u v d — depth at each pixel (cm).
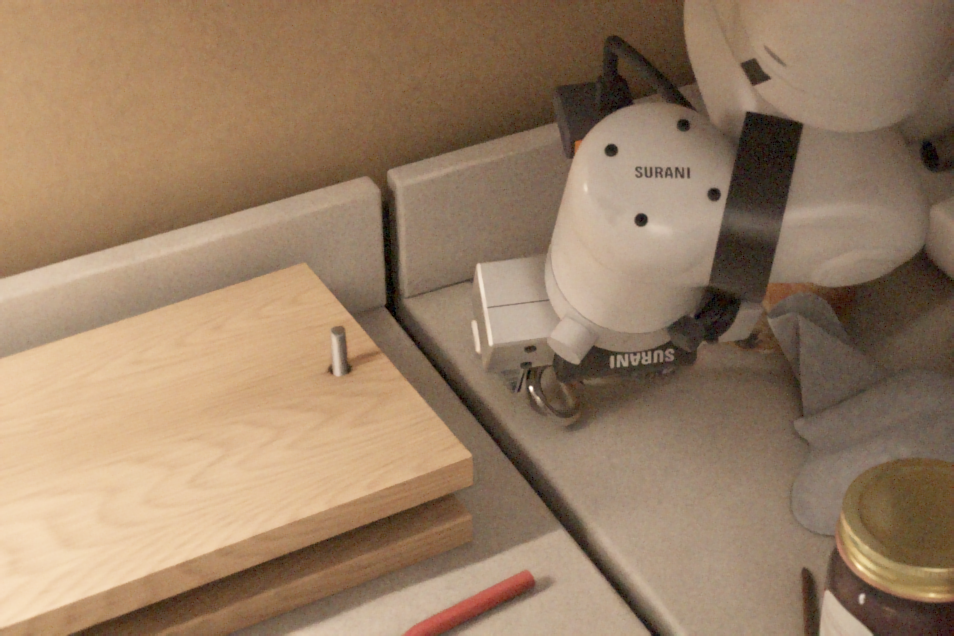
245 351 118.3
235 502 108.7
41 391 115.9
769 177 95.5
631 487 117.7
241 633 109.6
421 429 112.9
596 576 112.3
